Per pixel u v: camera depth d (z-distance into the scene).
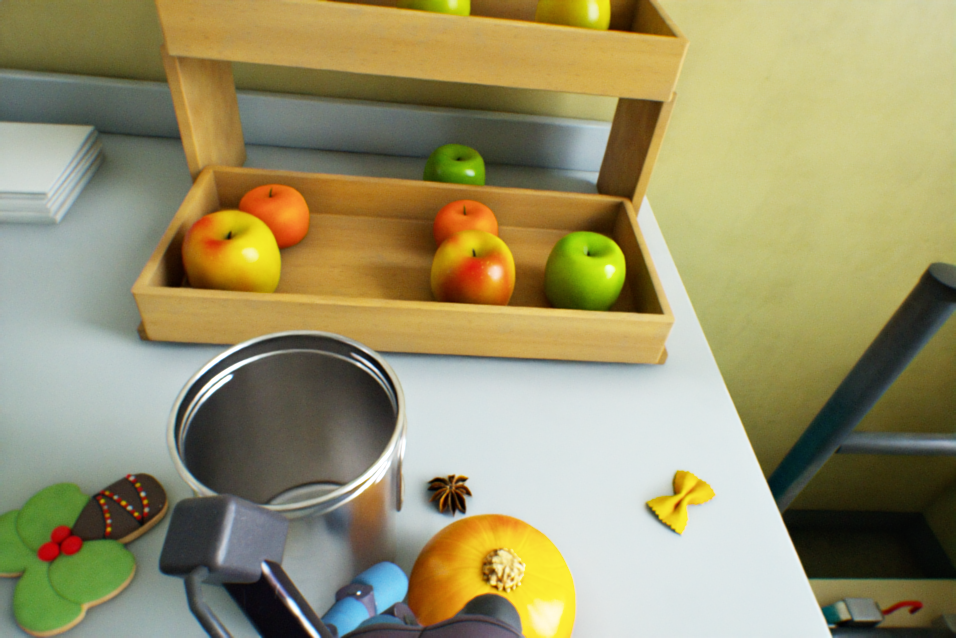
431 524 0.396
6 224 0.566
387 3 0.586
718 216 0.842
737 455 0.465
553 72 0.494
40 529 0.357
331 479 0.404
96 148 0.643
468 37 0.473
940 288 0.430
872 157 0.790
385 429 0.335
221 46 0.470
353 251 0.565
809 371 1.071
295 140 0.717
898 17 0.673
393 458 0.289
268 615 0.152
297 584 0.293
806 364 1.058
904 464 1.287
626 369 0.518
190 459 0.288
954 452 0.574
